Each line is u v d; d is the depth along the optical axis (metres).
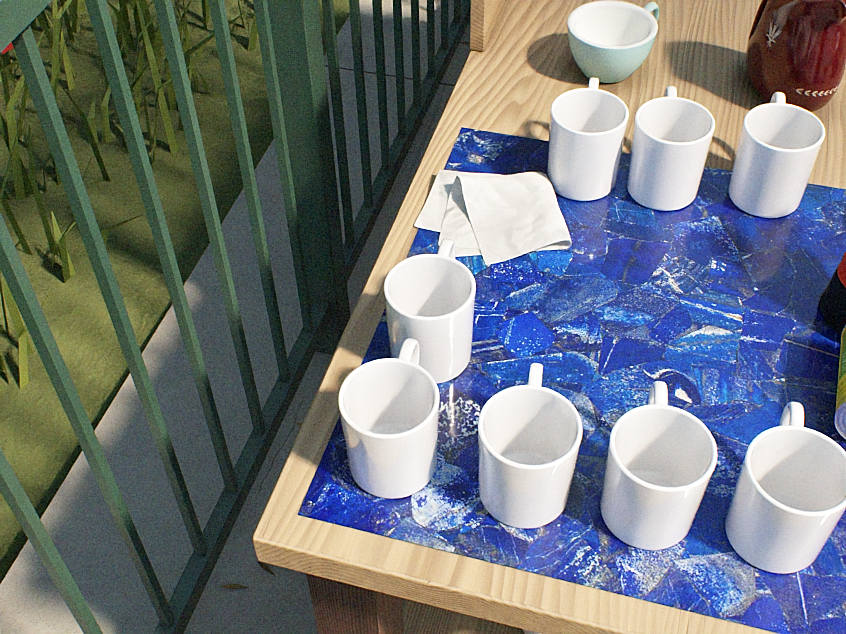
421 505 0.882
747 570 0.836
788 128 1.114
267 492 1.859
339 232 1.872
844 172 1.169
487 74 1.310
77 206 1.061
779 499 0.872
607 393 0.960
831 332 1.006
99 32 1.042
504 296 1.046
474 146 1.210
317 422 0.945
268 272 1.623
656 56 1.330
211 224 1.391
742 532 0.822
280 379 1.825
